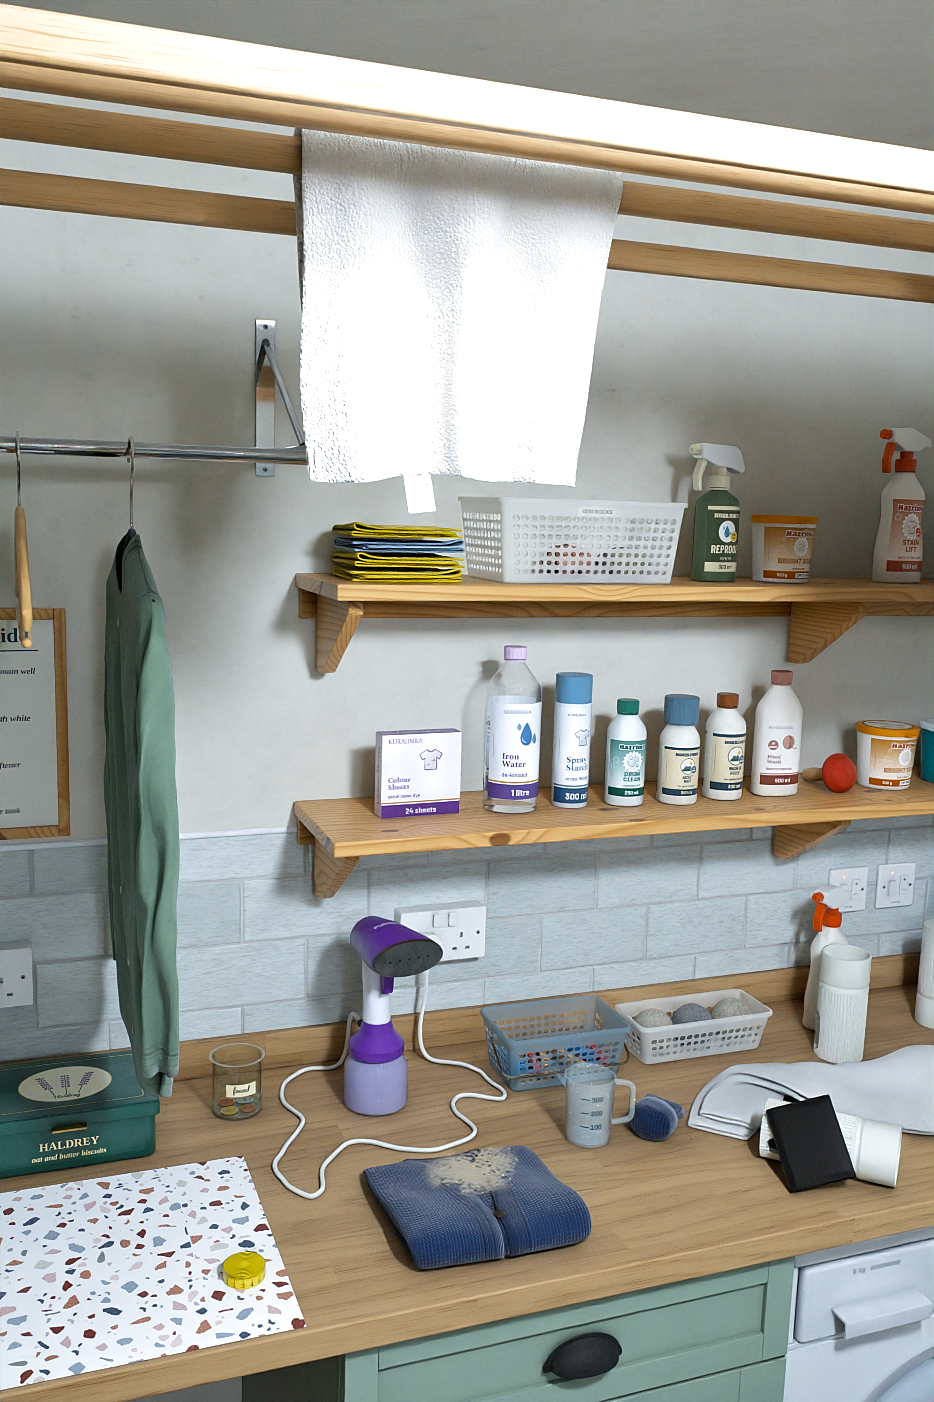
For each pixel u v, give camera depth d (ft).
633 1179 5.495
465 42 4.674
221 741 6.122
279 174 5.775
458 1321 4.642
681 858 7.184
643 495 6.708
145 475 5.788
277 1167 5.503
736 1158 5.700
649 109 2.484
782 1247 5.139
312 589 5.777
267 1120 5.915
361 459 3.196
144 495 5.802
